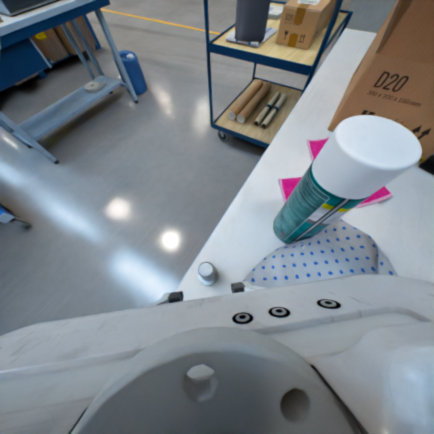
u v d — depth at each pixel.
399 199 0.317
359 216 0.303
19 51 1.118
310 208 0.185
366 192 0.142
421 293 0.064
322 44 0.799
